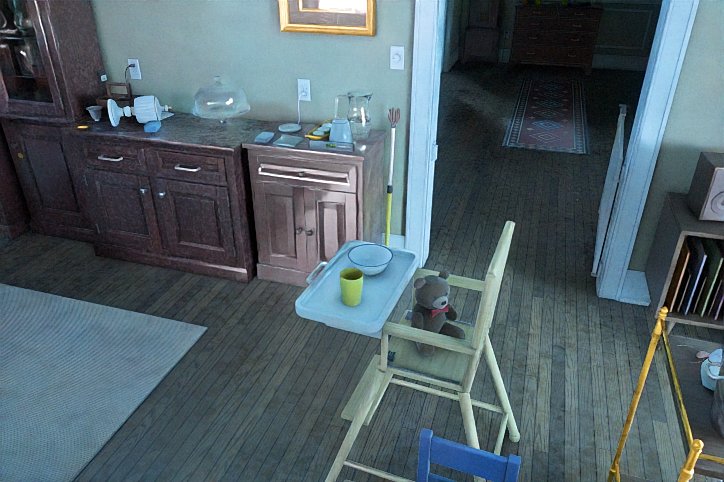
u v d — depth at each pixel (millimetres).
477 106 6391
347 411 1964
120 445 2234
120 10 3216
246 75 3165
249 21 3013
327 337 2818
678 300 2646
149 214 3231
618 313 2989
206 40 3140
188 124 3183
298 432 2291
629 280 3020
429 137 2995
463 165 4827
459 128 5702
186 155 2963
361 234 2944
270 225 3081
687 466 1122
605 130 5642
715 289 2552
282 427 2314
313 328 2881
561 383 2534
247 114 3278
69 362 2650
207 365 2640
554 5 7594
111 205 3297
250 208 3157
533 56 7854
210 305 3056
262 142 2888
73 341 2784
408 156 3095
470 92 6924
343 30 2847
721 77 2477
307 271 3166
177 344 2763
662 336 1495
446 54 7755
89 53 3278
